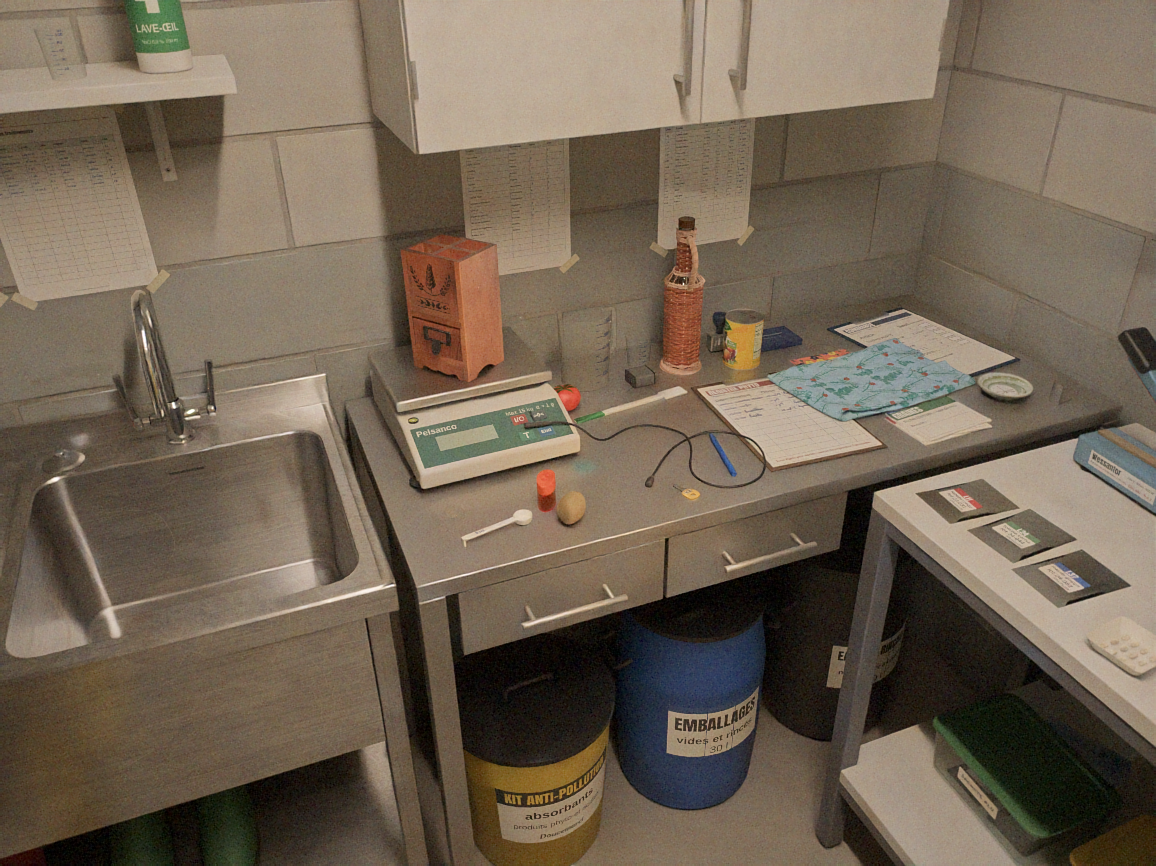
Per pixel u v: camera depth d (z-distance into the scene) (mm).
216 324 1655
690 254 1767
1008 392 1757
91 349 1597
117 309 1582
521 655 1927
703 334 2028
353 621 1317
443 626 1363
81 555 1639
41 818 1284
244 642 1265
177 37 1296
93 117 1436
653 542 1447
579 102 1368
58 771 1258
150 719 1274
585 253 1860
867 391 1766
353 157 1609
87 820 1314
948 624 2358
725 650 1814
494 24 1272
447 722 1457
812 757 2154
